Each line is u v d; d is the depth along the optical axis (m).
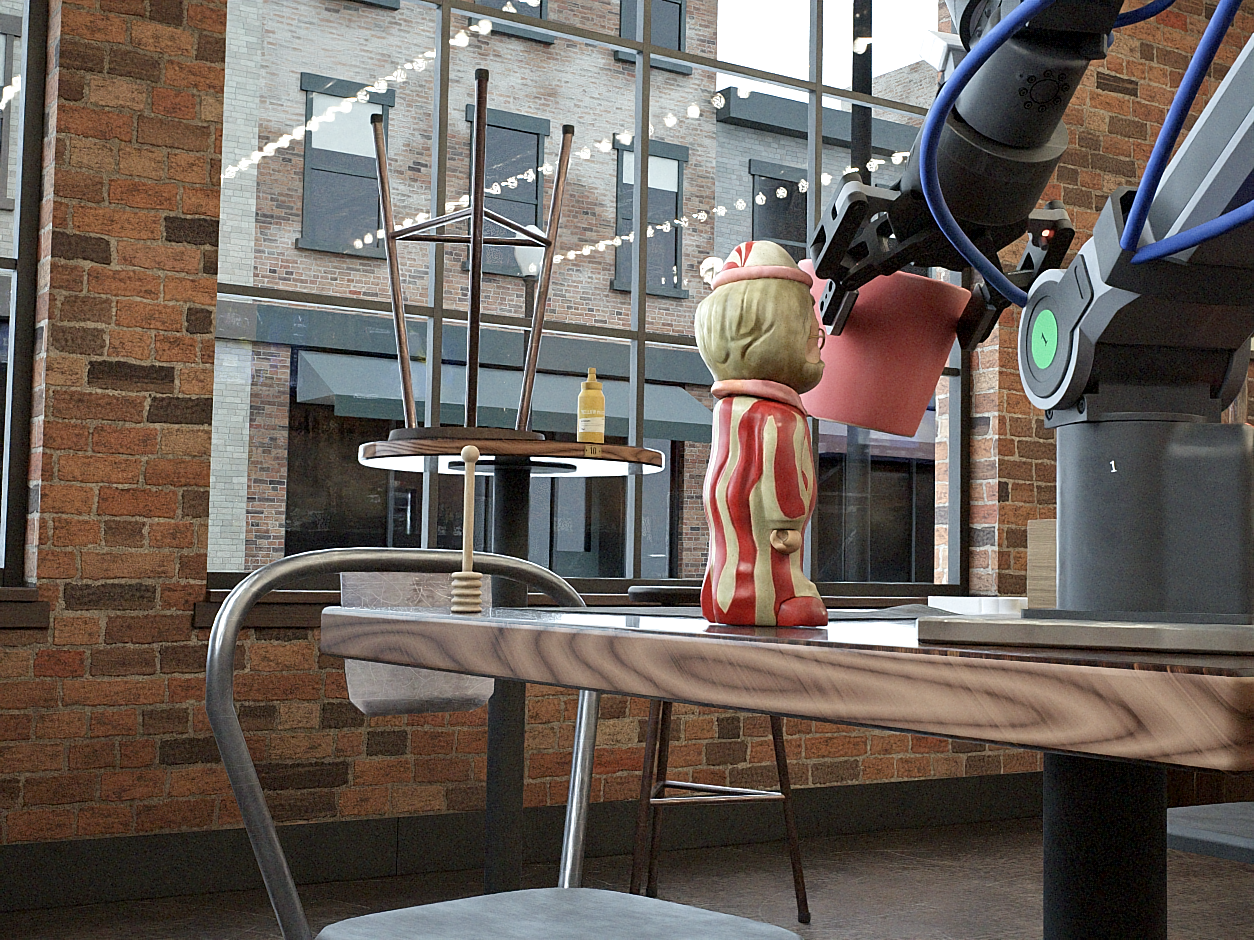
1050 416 0.735
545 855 4.442
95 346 3.848
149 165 3.939
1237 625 0.649
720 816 4.768
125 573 3.862
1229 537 0.677
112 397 3.865
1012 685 0.602
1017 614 0.785
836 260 0.921
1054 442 5.618
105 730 3.820
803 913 3.720
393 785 4.212
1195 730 0.534
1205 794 5.525
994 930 3.679
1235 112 0.602
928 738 5.235
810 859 4.562
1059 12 0.798
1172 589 0.687
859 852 4.694
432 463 3.467
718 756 4.780
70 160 3.837
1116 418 0.698
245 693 4.008
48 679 3.755
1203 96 6.148
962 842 4.908
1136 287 0.657
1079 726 0.575
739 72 5.120
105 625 3.831
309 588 4.249
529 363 3.622
